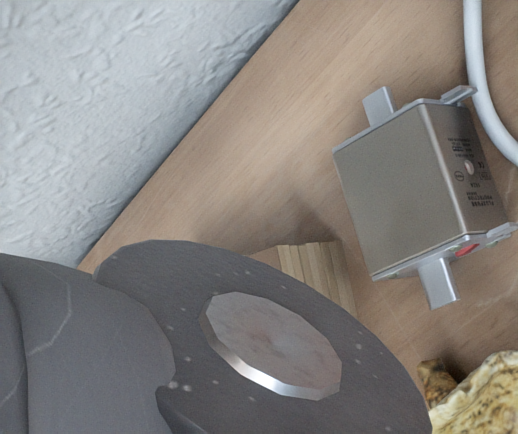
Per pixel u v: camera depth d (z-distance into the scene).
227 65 0.425
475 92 0.315
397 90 0.351
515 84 0.314
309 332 0.051
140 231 0.469
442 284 0.319
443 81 0.336
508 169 0.318
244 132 0.412
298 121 0.388
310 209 0.385
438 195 0.304
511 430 0.299
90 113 0.410
